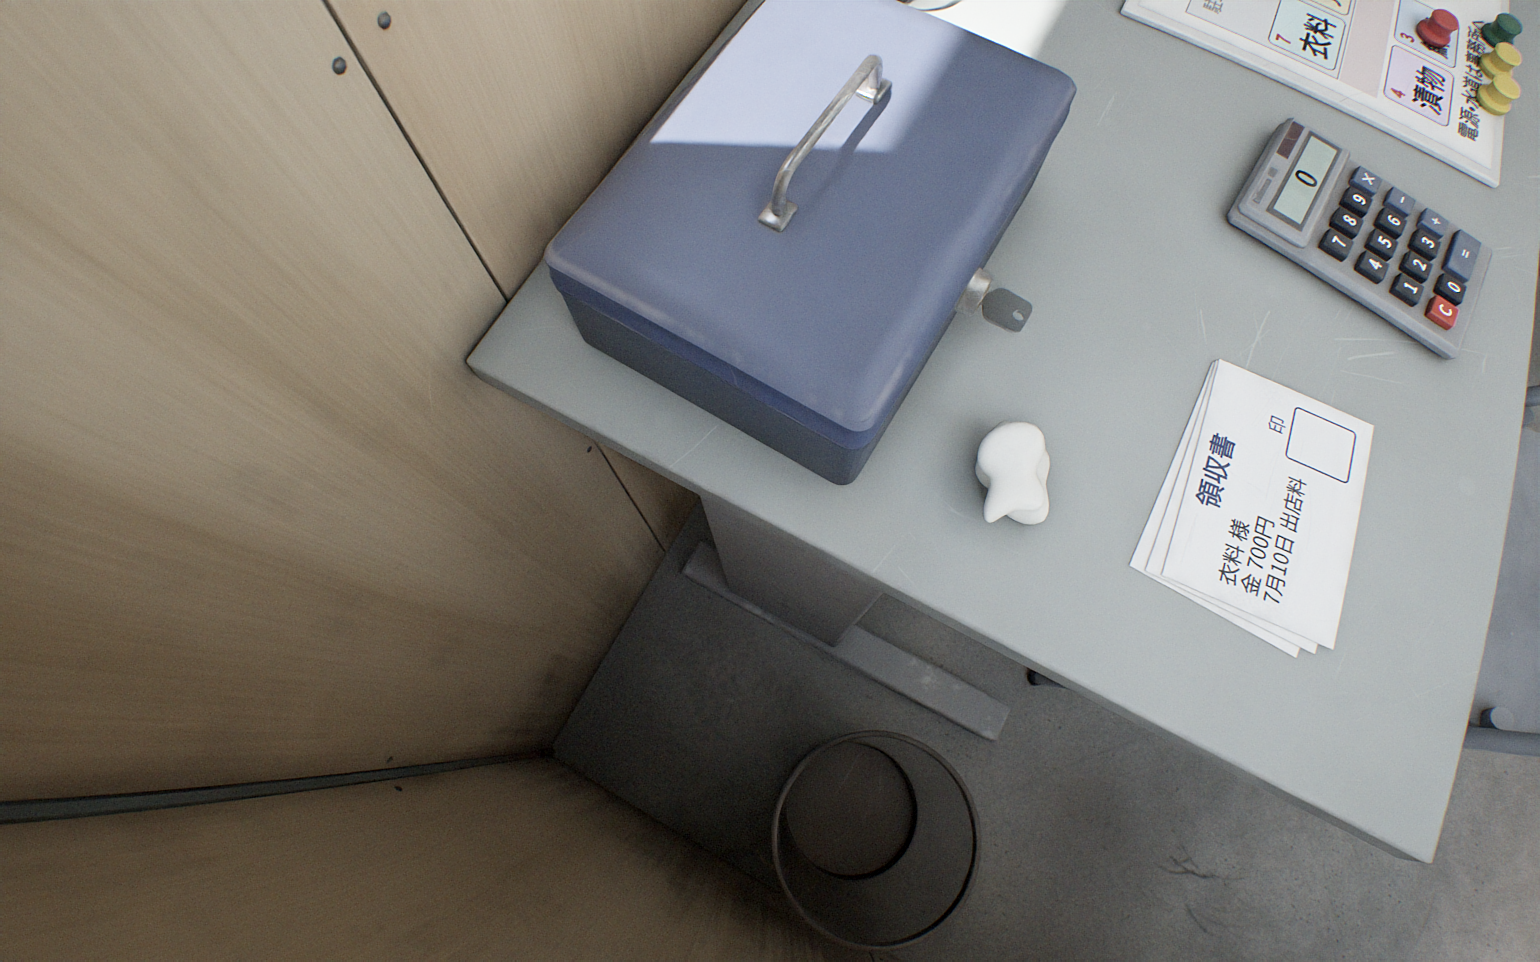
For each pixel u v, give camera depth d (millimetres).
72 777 289
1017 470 357
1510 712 577
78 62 182
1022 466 357
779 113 366
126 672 297
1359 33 500
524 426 533
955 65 376
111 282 222
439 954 372
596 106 424
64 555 247
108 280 221
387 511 427
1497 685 606
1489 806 979
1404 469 395
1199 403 408
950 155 356
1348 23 503
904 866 980
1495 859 954
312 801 458
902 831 991
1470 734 586
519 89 358
